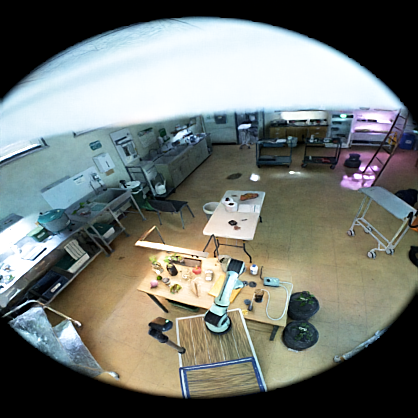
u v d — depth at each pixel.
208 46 0.102
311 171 5.005
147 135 4.819
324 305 2.130
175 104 0.155
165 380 1.672
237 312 1.398
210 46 0.102
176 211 3.527
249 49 0.098
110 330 2.226
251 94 0.131
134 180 4.629
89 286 2.863
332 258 2.676
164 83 0.131
